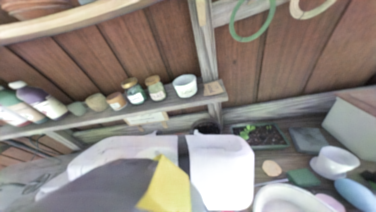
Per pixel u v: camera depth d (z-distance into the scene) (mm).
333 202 454
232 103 757
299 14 412
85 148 1024
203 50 483
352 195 440
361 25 507
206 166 108
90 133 957
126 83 517
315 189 497
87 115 627
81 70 671
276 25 501
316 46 546
